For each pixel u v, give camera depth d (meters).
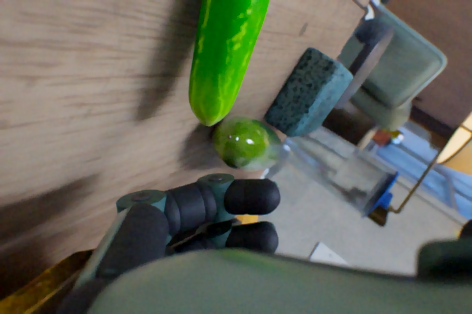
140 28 0.094
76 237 0.135
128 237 0.072
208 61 0.103
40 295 0.076
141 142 0.130
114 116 0.108
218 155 0.165
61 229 0.123
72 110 0.092
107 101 0.101
